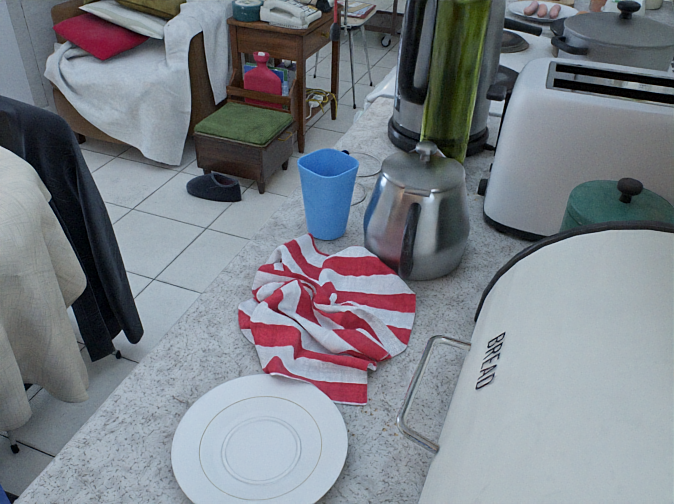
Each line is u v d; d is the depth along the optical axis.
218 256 2.263
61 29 2.624
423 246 0.663
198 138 2.572
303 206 0.823
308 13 2.672
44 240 1.175
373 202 0.687
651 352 0.395
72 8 2.748
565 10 1.666
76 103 2.627
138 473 0.486
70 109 2.749
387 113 1.088
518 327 0.480
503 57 1.366
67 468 0.488
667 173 0.665
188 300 2.056
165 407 0.540
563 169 0.700
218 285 0.681
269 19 2.661
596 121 0.661
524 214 0.749
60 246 1.208
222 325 0.628
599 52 1.033
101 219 1.552
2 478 1.495
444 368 0.590
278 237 0.761
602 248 0.508
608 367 0.392
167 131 2.669
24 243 1.058
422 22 0.801
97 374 1.777
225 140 2.520
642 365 0.387
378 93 1.165
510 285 0.553
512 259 0.586
